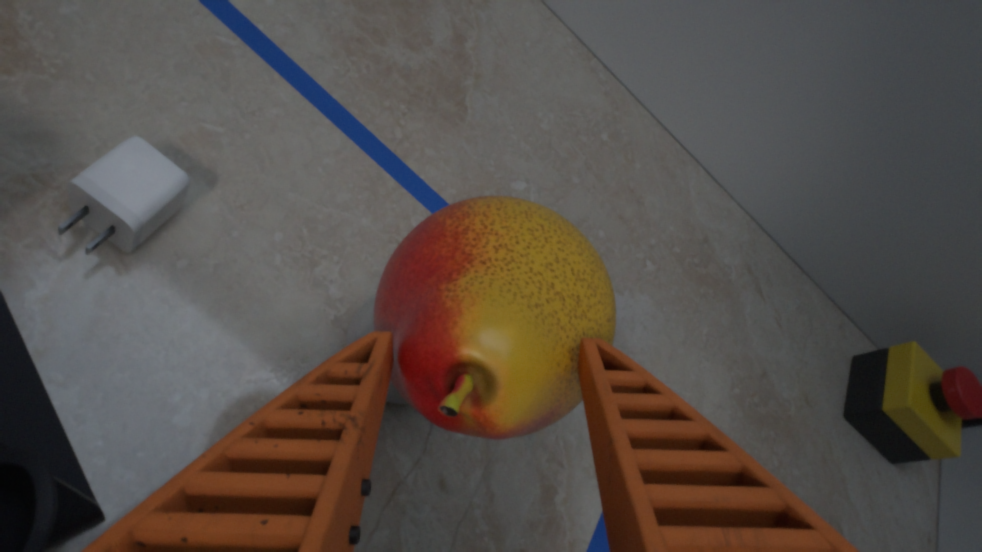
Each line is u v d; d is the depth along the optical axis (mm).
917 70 416
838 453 503
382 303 168
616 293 435
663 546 90
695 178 531
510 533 332
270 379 296
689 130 524
